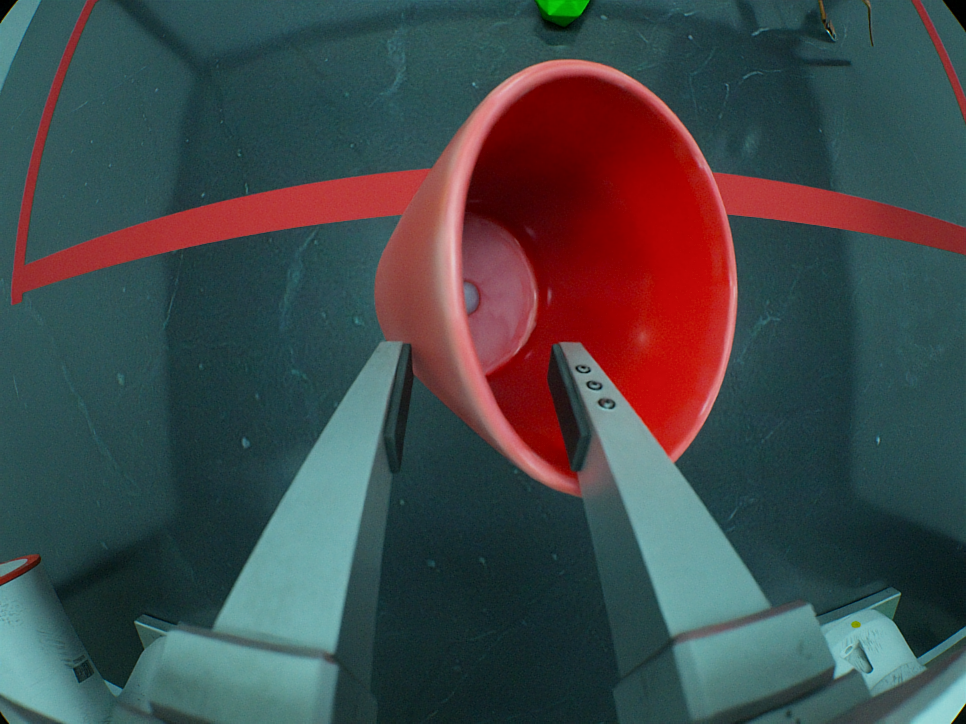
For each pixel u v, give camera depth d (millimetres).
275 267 269
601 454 68
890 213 243
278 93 265
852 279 249
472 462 267
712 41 247
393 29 259
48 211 281
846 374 252
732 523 260
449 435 267
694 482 261
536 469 79
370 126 263
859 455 253
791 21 240
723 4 244
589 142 111
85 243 278
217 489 278
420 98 260
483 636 272
